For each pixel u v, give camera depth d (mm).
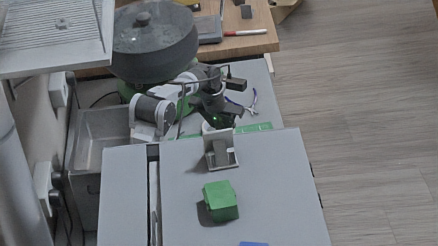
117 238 1469
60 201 1909
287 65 3880
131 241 1455
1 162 1355
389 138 3280
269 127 2229
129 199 1551
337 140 3341
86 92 2595
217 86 1961
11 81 1854
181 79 1875
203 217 1465
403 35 3871
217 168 1563
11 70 1699
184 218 1473
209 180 1545
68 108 2531
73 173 1939
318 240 1357
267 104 2325
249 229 1414
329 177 3168
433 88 3484
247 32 2589
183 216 1478
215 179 1544
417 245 2788
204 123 2273
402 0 4137
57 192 1904
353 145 3293
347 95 3579
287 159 1545
